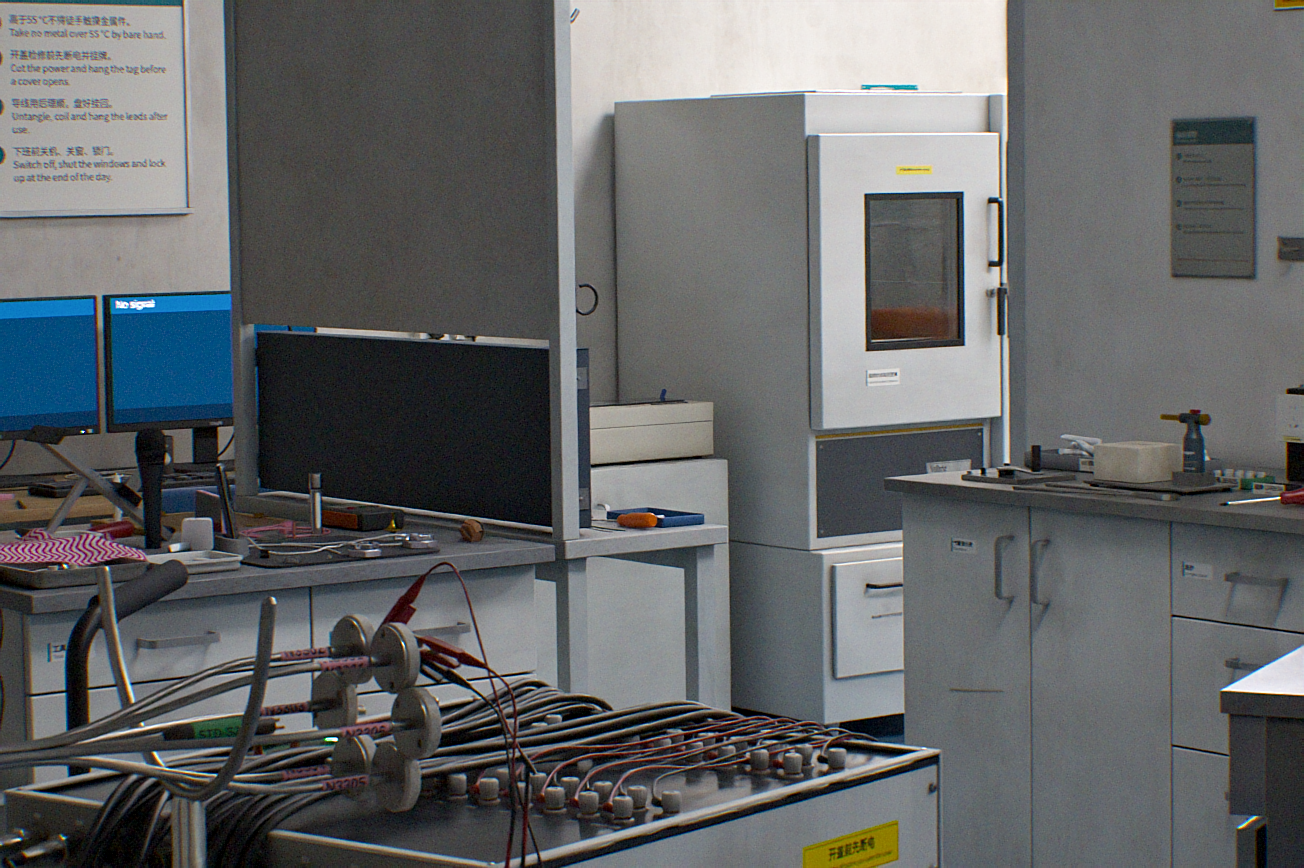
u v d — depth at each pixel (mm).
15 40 7496
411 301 5185
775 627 8099
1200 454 5757
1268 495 5692
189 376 7595
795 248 7951
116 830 2185
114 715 1970
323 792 2162
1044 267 6683
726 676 8106
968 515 5997
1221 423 6313
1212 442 6335
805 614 8001
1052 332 6676
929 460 8195
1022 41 6694
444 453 5179
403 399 5267
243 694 4557
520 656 4838
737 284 8142
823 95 7927
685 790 2272
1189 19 6320
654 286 8419
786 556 8048
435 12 5081
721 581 8080
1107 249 6535
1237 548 5464
